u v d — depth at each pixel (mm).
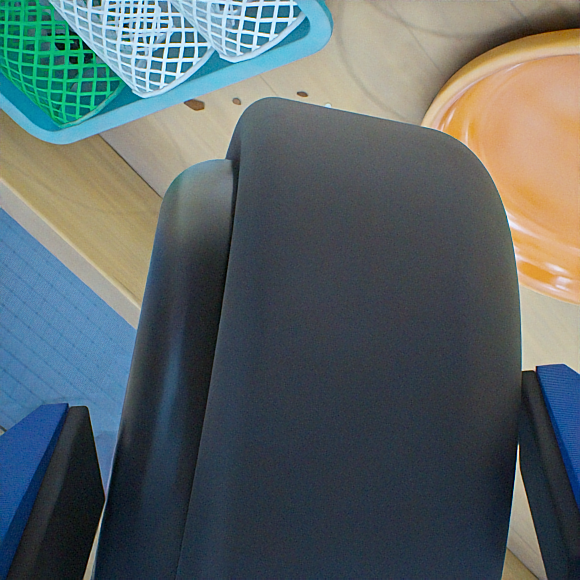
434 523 115
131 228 653
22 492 116
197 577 113
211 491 114
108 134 644
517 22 505
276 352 117
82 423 131
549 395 124
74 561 123
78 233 626
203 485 114
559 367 130
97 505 134
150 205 665
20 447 125
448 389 119
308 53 496
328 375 117
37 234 624
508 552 876
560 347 671
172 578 121
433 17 516
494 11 504
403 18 521
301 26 497
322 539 114
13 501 114
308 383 116
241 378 116
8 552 109
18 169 604
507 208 580
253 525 113
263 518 113
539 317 656
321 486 114
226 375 117
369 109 571
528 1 495
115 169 650
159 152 643
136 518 121
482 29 513
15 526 112
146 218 662
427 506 115
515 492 812
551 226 583
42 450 124
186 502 121
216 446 115
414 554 115
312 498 114
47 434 127
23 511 115
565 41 470
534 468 121
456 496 116
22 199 604
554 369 130
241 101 593
